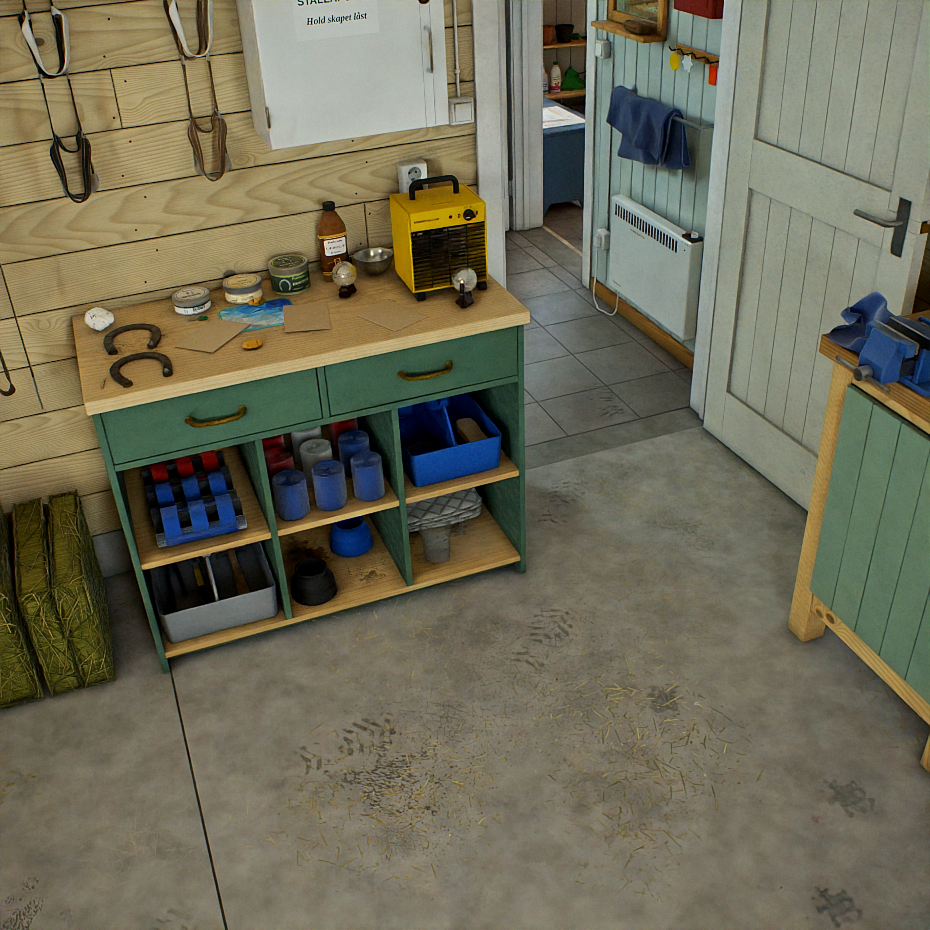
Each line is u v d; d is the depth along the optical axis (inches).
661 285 158.16
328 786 95.51
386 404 102.28
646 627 112.05
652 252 158.38
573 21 290.57
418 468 109.22
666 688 104.25
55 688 106.37
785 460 129.84
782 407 128.46
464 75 108.36
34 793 95.92
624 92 153.68
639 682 105.14
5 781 97.24
